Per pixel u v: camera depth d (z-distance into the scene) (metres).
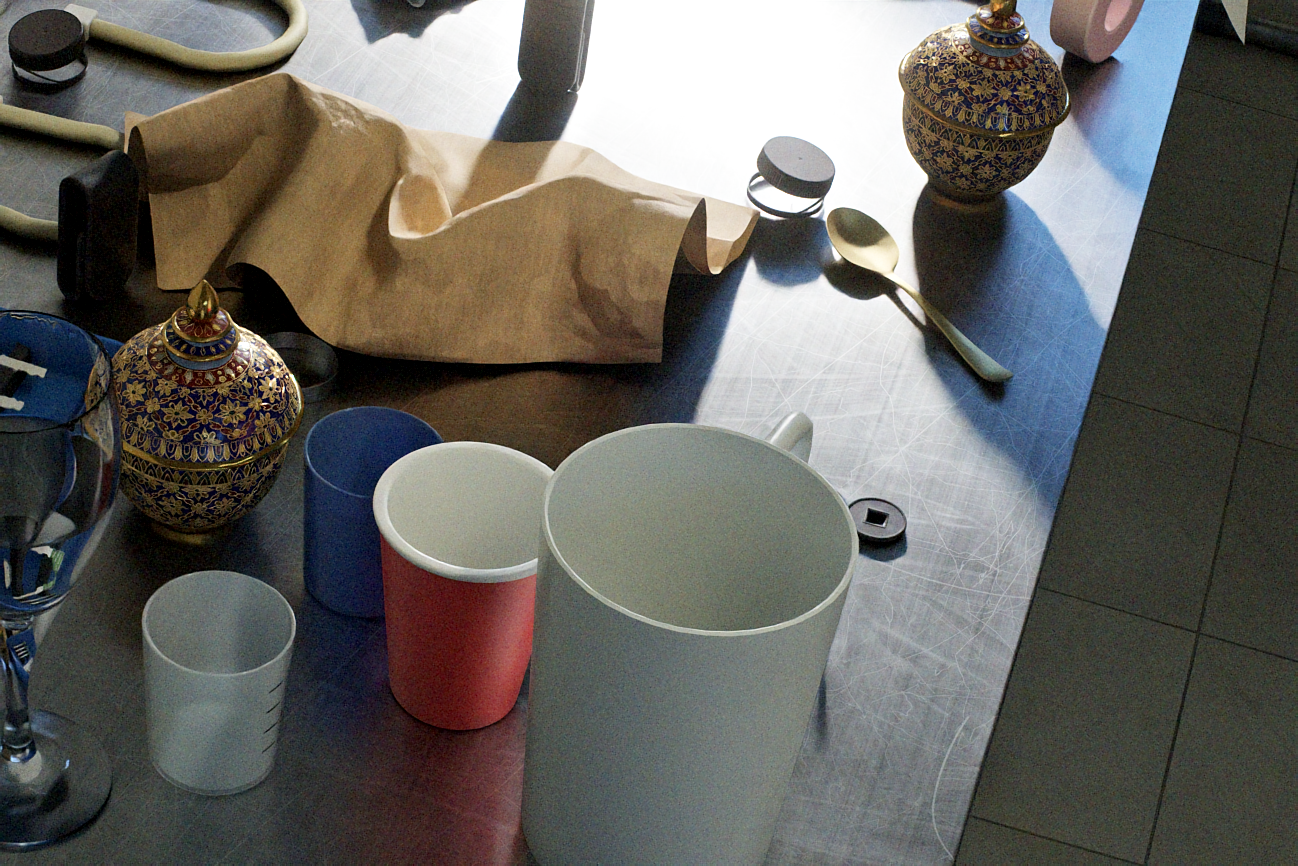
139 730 1.215
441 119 1.574
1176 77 1.705
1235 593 2.752
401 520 1.223
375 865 1.178
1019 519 1.389
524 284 1.412
